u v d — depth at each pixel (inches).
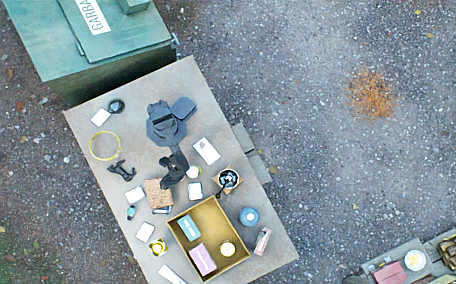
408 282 123.09
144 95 124.43
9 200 157.37
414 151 163.03
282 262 120.61
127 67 130.22
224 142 123.64
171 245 120.30
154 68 140.83
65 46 118.50
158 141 122.80
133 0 122.50
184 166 110.52
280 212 159.33
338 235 159.10
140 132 123.31
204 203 121.53
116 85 139.87
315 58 165.57
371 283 122.83
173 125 120.37
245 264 120.29
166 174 113.81
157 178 119.49
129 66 130.19
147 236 119.71
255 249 115.00
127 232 120.35
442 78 166.23
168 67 125.46
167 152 122.92
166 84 124.93
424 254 124.01
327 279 157.29
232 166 123.00
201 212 121.25
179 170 110.72
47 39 117.47
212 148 122.98
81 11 121.25
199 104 124.58
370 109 164.02
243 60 164.90
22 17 116.88
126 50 122.49
